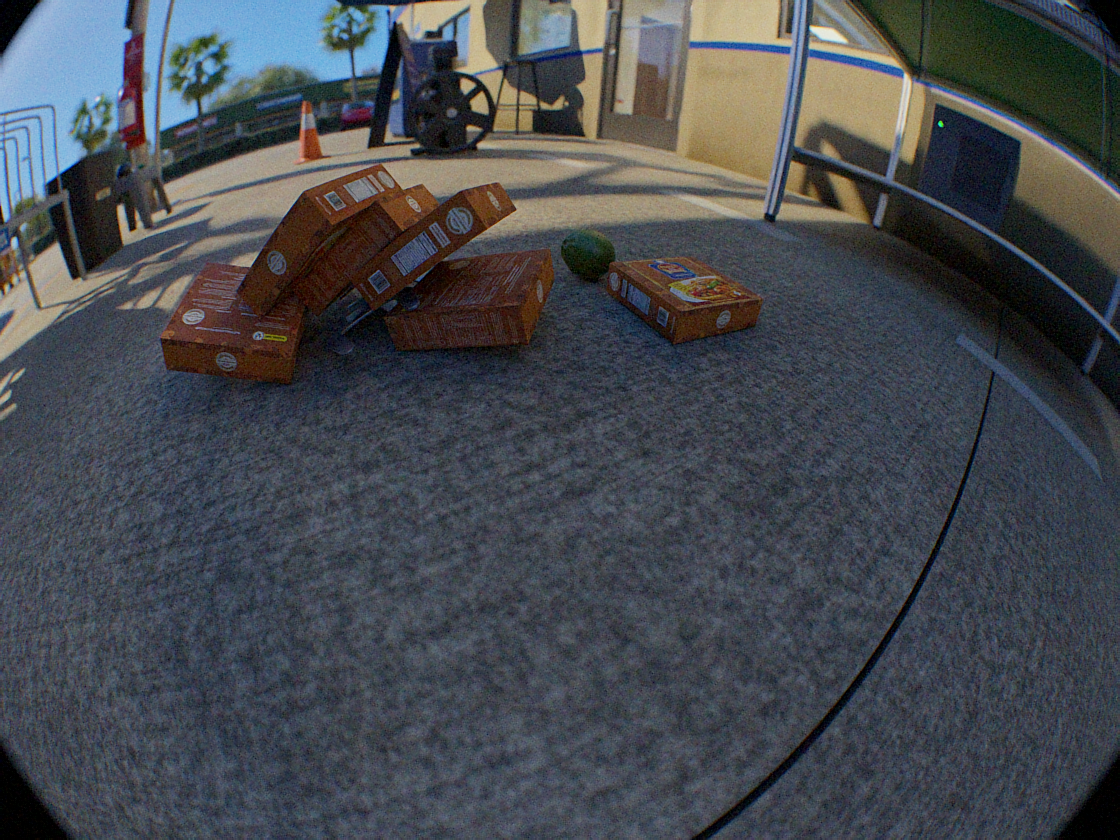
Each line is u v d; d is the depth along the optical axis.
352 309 0.406
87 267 0.754
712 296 0.405
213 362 0.264
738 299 0.407
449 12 4.596
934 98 0.914
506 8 3.339
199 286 0.279
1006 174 0.481
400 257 0.304
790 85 0.724
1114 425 0.394
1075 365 0.697
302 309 0.331
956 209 0.669
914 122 1.070
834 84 1.318
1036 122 0.473
